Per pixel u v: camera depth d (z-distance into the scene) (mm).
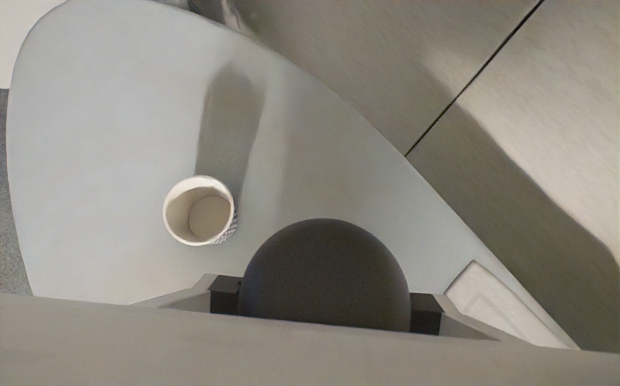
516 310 364
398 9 482
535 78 380
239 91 423
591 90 339
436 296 127
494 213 607
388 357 72
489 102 455
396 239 382
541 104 394
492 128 480
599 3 289
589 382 69
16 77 432
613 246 440
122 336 73
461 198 664
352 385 64
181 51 435
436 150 629
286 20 790
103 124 416
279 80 425
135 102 422
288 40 852
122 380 61
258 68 429
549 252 552
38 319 77
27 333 72
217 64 431
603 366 74
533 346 82
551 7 321
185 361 67
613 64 310
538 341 357
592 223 444
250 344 74
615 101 328
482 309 364
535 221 532
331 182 397
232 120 415
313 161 402
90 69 432
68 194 399
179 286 375
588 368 73
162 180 401
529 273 638
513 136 459
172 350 70
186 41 438
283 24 816
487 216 631
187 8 771
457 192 662
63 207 396
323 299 111
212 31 441
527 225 554
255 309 112
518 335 359
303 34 765
